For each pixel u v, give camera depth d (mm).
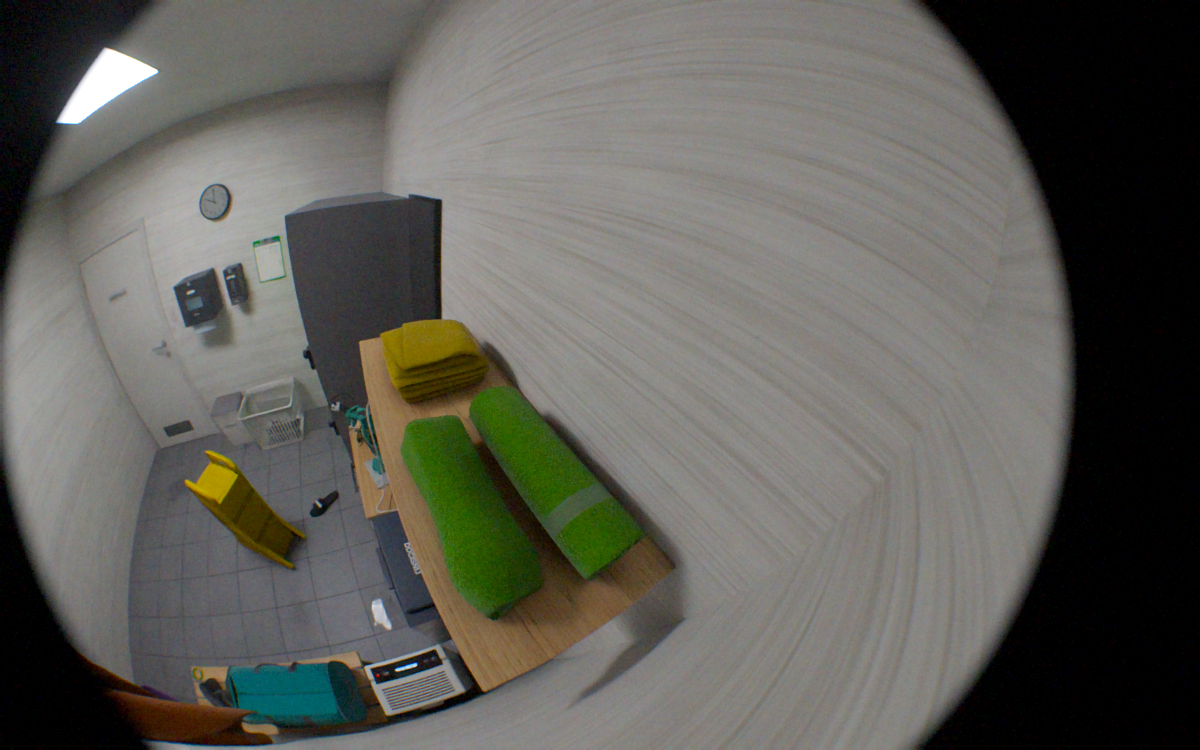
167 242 951
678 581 292
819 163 105
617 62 192
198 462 1558
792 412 170
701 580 261
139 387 1134
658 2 120
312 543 1446
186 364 1442
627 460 339
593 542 256
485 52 363
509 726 207
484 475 335
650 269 255
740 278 186
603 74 212
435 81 598
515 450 345
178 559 866
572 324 373
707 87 142
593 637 527
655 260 248
